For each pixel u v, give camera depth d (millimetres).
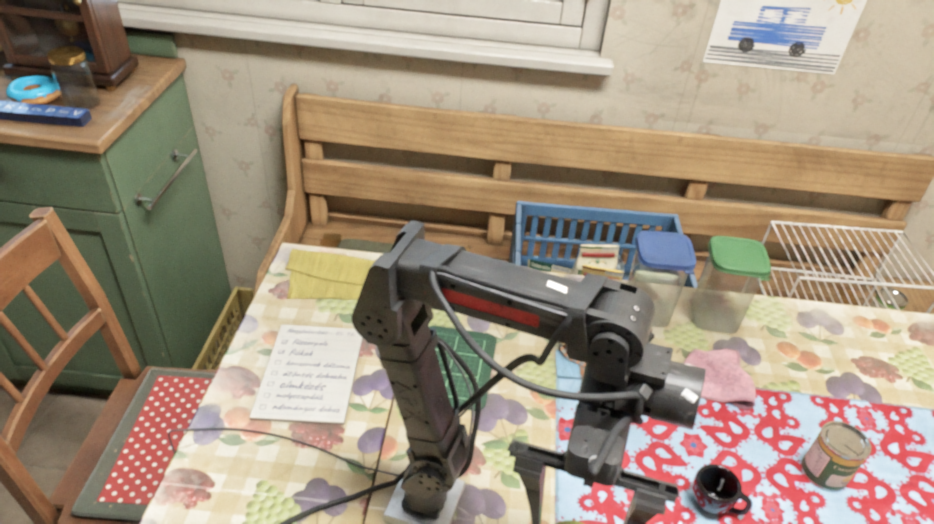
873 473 1099
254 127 1855
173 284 1845
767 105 1675
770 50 1589
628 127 1710
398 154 1863
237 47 1715
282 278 1363
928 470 1111
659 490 697
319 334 1246
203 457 1049
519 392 1178
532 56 1617
